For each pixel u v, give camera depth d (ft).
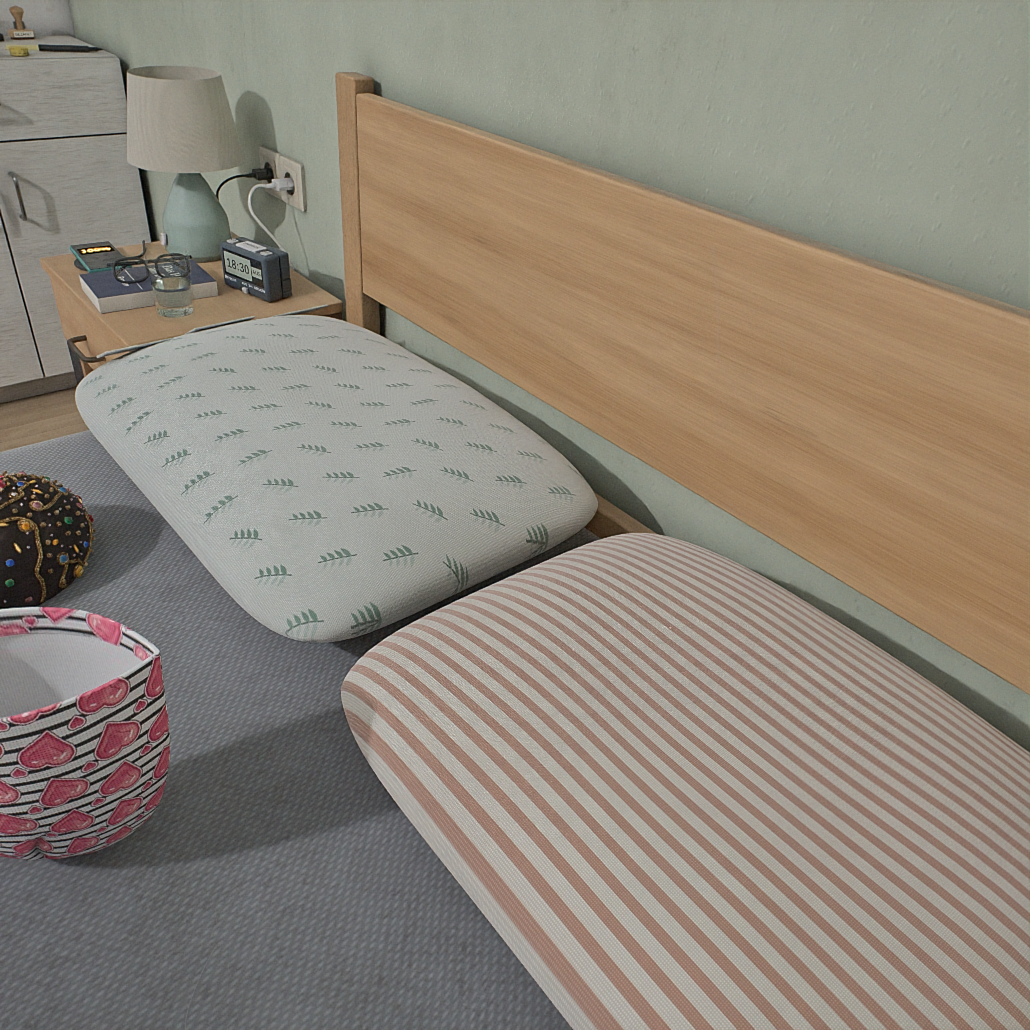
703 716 2.128
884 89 2.359
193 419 3.204
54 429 7.041
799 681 2.232
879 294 2.400
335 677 2.810
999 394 2.235
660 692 2.185
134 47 6.420
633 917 1.746
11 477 3.068
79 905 2.123
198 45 5.571
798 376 2.689
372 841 2.325
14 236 6.656
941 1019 1.564
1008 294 2.281
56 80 6.345
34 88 6.283
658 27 2.852
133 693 1.897
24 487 3.031
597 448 3.780
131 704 1.907
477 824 1.981
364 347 3.781
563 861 1.851
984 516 2.370
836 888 1.751
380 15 3.989
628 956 1.710
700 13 2.717
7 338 6.973
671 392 3.127
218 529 2.855
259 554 2.748
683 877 1.781
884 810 1.910
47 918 2.091
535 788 1.969
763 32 2.575
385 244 4.309
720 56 2.711
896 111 2.353
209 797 2.403
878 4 2.301
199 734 2.581
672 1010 1.635
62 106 6.447
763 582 2.662
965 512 2.409
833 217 2.591
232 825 2.335
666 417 3.187
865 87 2.396
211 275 5.074
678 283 2.940
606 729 2.075
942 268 2.392
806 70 2.511
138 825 2.190
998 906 1.728
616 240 3.098
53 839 2.020
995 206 2.238
